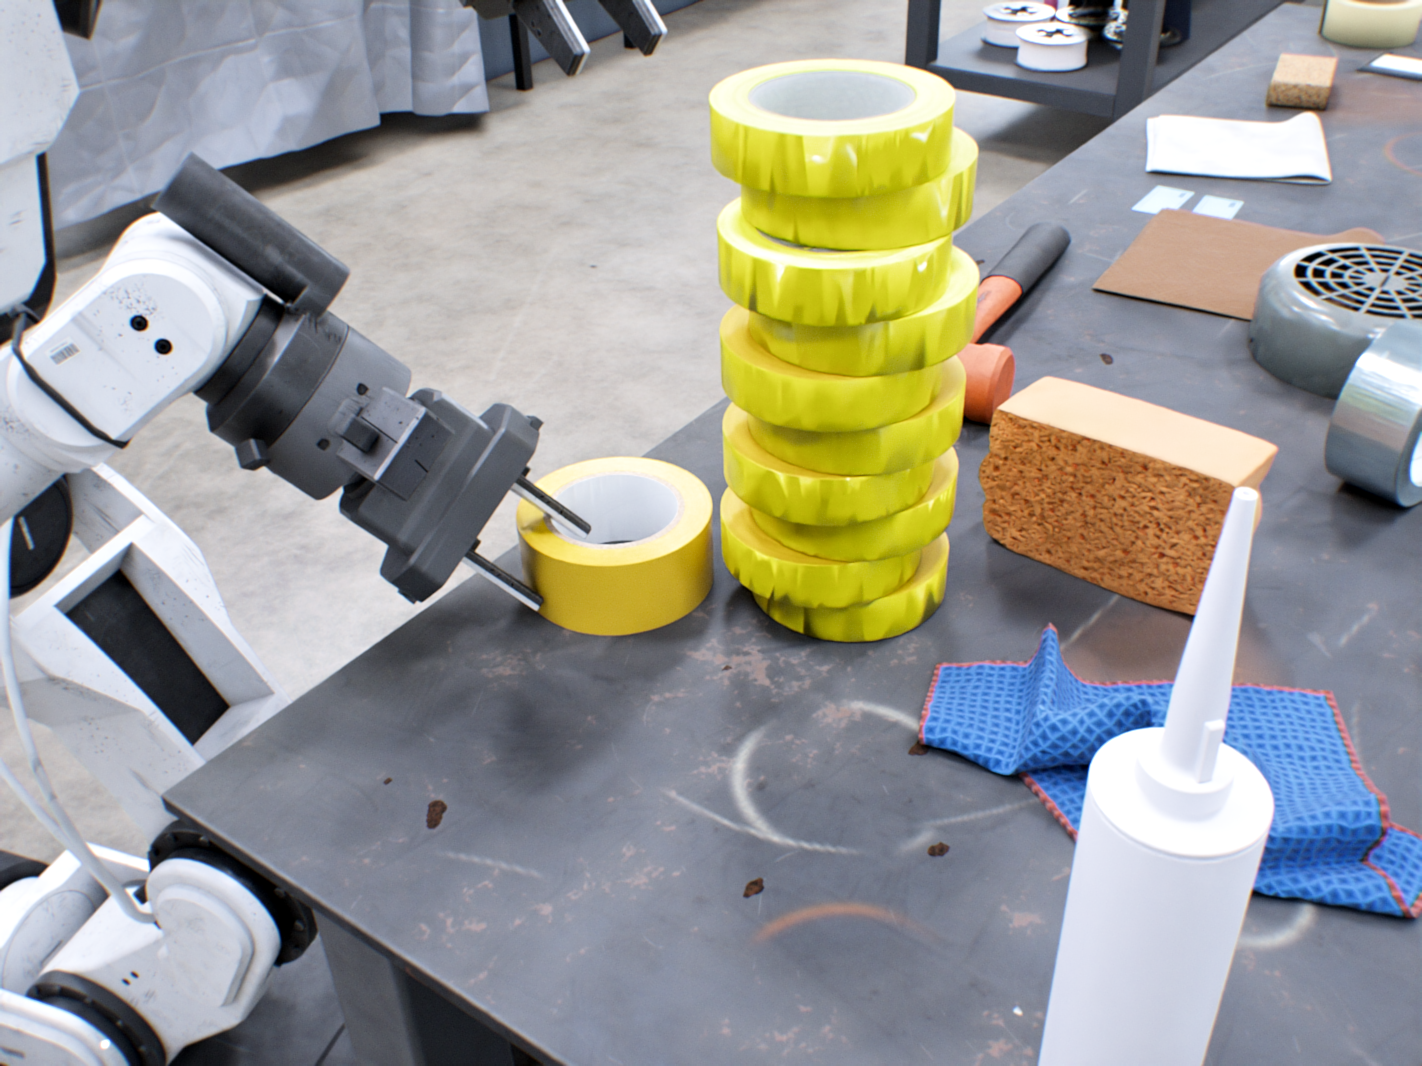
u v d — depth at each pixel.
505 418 0.775
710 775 0.716
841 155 0.628
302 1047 1.390
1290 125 1.469
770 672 0.782
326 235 3.569
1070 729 0.680
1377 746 0.720
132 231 0.722
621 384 2.867
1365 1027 0.583
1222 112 1.547
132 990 1.227
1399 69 1.646
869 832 0.681
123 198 3.476
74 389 0.661
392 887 0.661
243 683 1.081
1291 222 1.287
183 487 2.585
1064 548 0.843
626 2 0.806
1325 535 0.876
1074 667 0.778
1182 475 0.766
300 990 1.446
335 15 3.722
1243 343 1.092
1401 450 0.842
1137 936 0.394
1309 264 1.065
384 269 3.382
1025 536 0.858
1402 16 1.709
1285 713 0.737
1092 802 0.391
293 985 1.452
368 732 0.750
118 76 3.389
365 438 0.658
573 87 4.547
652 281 3.281
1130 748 0.406
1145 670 0.774
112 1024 1.242
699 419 1.018
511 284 3.289
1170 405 1.016
